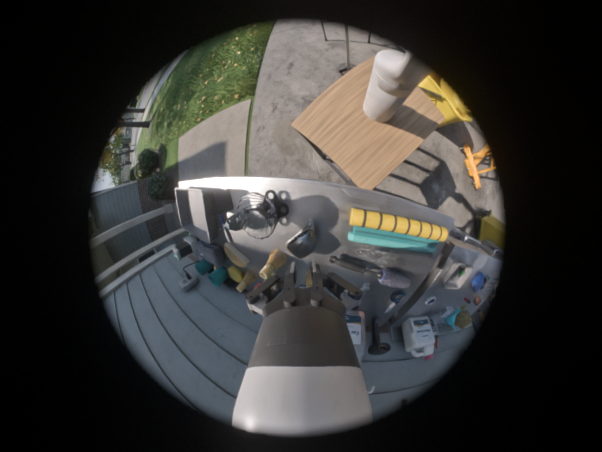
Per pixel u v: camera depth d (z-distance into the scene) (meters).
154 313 0.279
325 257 0.368
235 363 0.259
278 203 0.326
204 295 0.526
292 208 0.344
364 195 0.268
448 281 0.223
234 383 0.182
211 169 1.447
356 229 0.277
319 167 1.038
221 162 1.346
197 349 0.253
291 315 0.068
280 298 0.118
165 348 0.173
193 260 0.747
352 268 0.307
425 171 0.680
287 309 0.074
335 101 0.239
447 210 0.676
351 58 0.404
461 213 0.584
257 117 0.994
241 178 0.362
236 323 0.429
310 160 1.038
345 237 0.323
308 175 1.099
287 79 0.715
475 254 0.143
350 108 0.236
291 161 1.095
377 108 0.169
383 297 0.351
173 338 0.240
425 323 0.268
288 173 1.151
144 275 0.442
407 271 0.288
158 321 0.259
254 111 0.969
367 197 0.267
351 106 0.231
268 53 0.529
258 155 1.171
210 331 0.357
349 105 0.232
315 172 1.067
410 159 0.708
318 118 0.279
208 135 1.248
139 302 0.267
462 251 0.177
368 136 0.256
